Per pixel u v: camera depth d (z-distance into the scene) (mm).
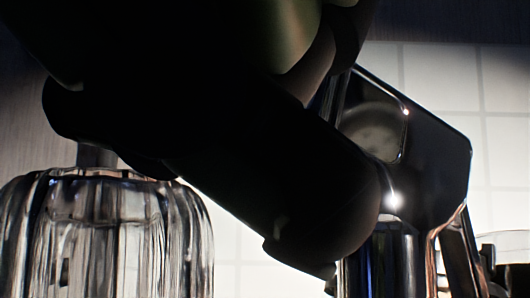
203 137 83
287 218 87
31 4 80
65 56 81
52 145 726
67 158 722
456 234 248
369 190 89
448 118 744
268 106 86
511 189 724
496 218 715
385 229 220
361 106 221
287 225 87
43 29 81
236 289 689
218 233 704
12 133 728
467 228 247
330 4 118
